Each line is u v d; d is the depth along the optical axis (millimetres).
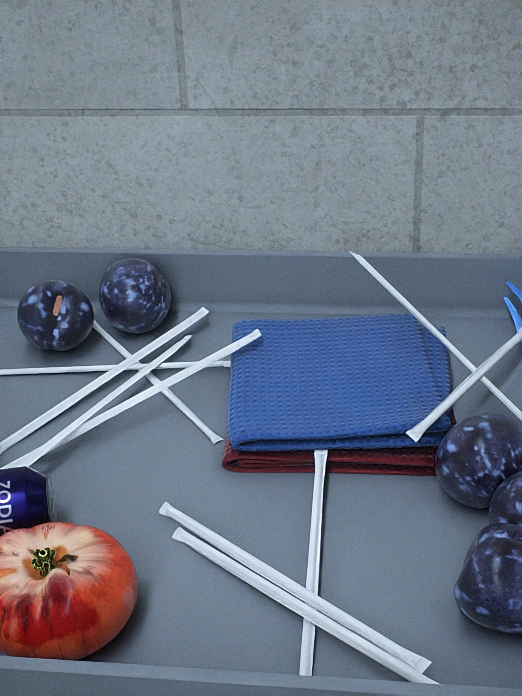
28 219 1023
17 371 878
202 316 915
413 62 900
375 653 597
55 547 633
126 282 891
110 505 740
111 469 773
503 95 906
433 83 908
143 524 722
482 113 916
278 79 922
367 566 680
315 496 712
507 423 697
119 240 1023
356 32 893
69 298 878
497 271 906
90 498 747
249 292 945
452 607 647
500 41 883
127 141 969
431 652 619
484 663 611
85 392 843
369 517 718
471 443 688
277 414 764
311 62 911
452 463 694
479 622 612
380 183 961
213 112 945
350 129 938
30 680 559
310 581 655
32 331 872
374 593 660
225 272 938
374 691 532
